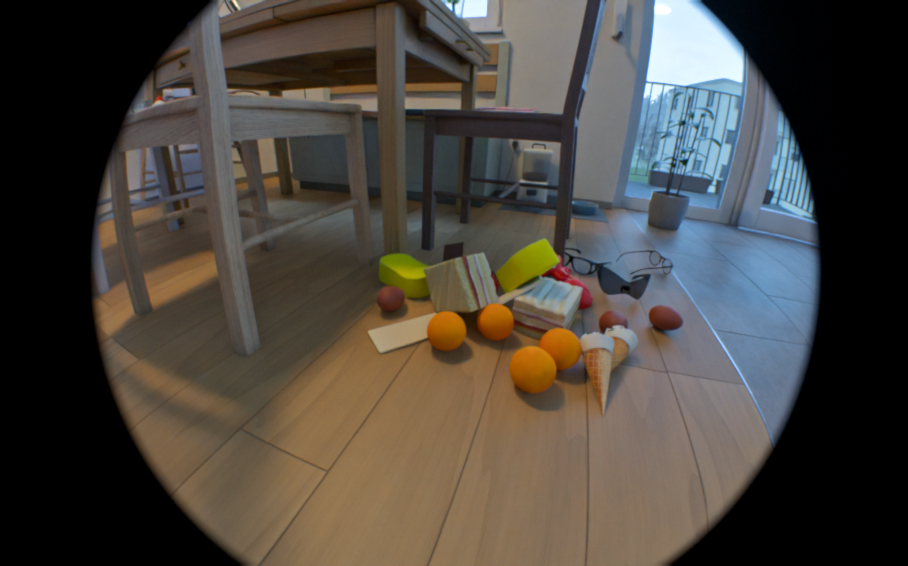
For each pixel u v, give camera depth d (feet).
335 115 2.358
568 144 2.721
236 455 1.252
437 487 1.213
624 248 4.006
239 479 1.153
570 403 1.645
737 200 5.489
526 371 1.600
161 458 1.147
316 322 2.232
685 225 5.362
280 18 2.451
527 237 4.237
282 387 1.650
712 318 2.473
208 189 1.521
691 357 2.004
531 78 5.660
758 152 4.939
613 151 5.706
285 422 1.446
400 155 2.755
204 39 1.219
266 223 3.332
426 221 3.499
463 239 4.054
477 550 0.997
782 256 4.138
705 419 1.517
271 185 7.179
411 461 1.315
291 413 1.499
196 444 1.263
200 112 1.391
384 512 1.107
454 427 1.489
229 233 1.616
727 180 5.493
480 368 1.876
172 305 2.303
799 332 2.248
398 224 2.955
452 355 1.974
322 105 2.126
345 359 1.895
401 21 2.335
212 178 1.492
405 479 1.237
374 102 6.769
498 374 1.835
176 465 1.140
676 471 1.256
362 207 2.877
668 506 1.110
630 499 1.156
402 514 1.105
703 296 2.840
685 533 0.986
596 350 1.754
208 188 1.519
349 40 2.476
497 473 1.278
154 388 1.517
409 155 5.627
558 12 5.073
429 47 3.000
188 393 1.530
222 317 2.210
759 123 4.810
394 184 2.806
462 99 4.487
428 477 1.251
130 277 2.008
